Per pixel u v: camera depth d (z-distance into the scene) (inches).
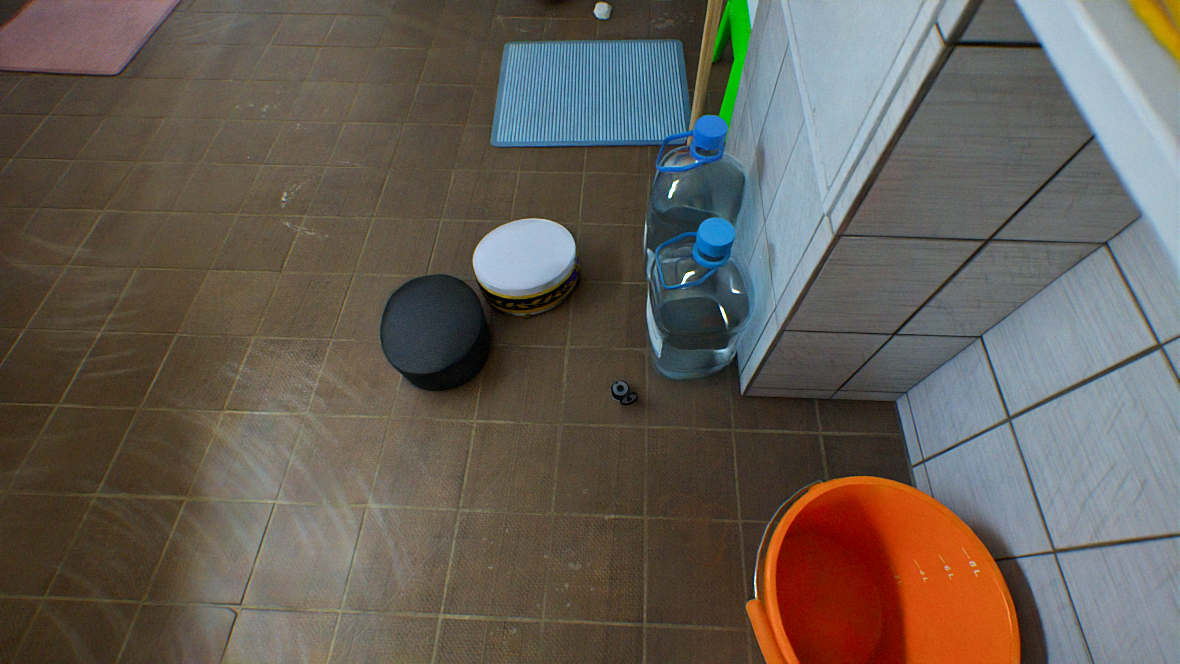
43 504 33.40
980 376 27.87
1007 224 20.06
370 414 36.25
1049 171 17.63
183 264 42.52
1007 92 15.07
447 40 57.01
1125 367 19.80
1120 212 19.20
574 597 30.69
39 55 55.74
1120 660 19.64
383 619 30.20
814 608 30.24
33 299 40.97
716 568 31.42
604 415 36.12
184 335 39.40
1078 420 21.77
